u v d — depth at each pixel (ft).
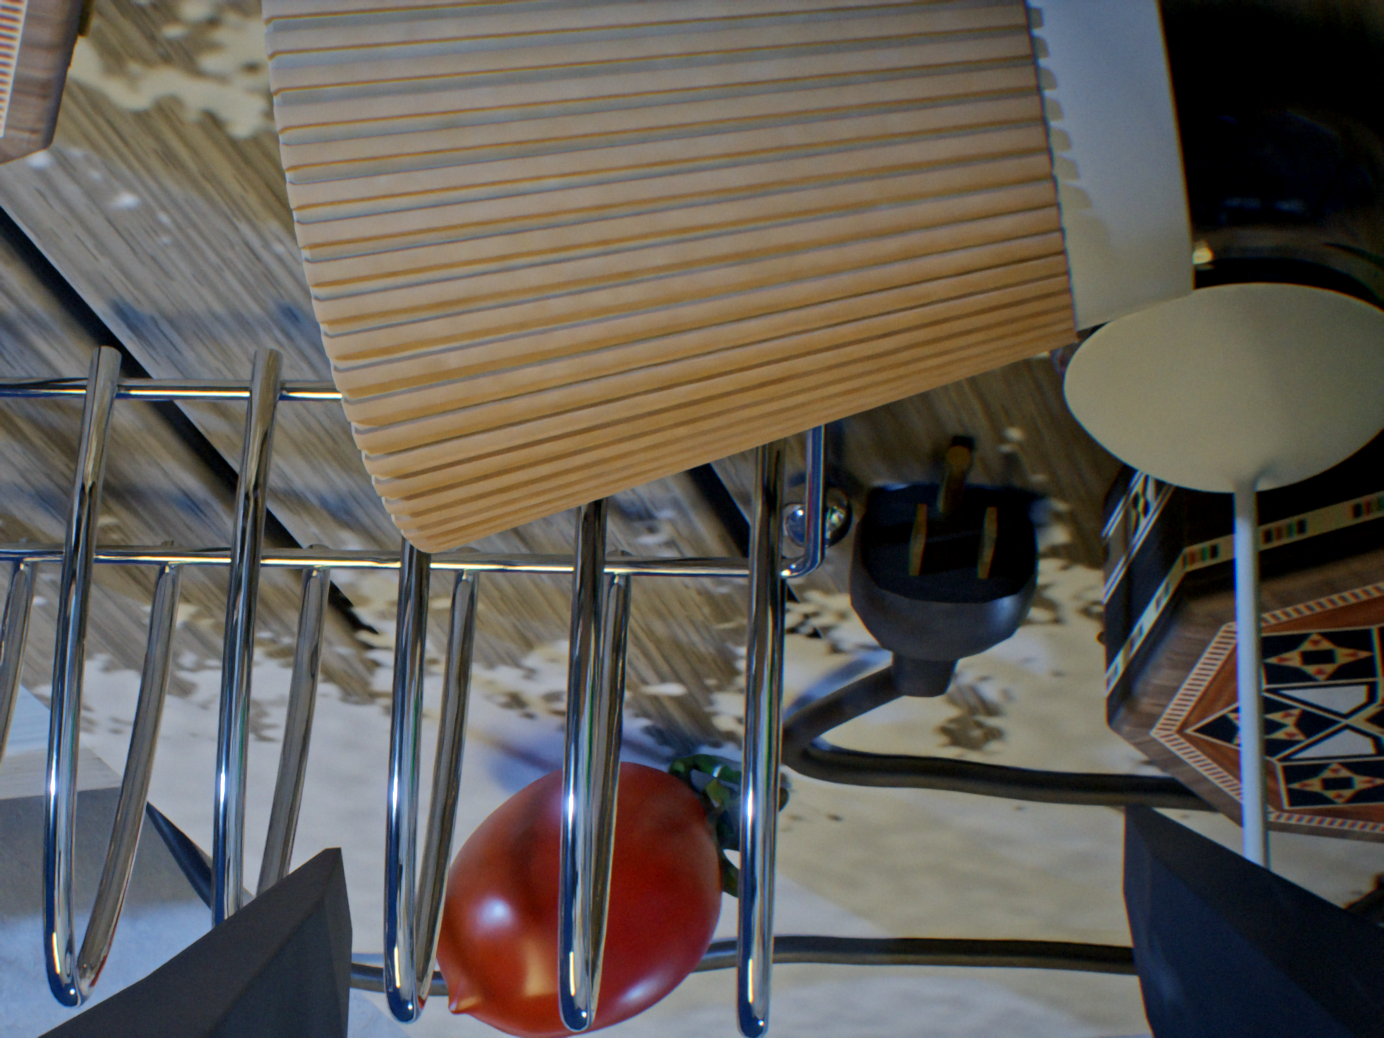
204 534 2.147
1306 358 1.497
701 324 1.346
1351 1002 0.761
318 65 1.323
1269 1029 0.807
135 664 2.335
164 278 1.873
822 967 2.720
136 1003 0.844
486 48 1.318
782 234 1.319
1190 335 1.505
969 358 1.392
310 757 2.445
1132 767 2.318
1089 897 2.533
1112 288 1.363
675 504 2.048
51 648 2.325
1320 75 1.601
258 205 1.796
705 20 1.307
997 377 1.877
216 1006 0.836
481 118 1.316
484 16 1.318
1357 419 1.528
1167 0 1.562
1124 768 2.320
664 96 1.309
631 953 2.244
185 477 2.081
